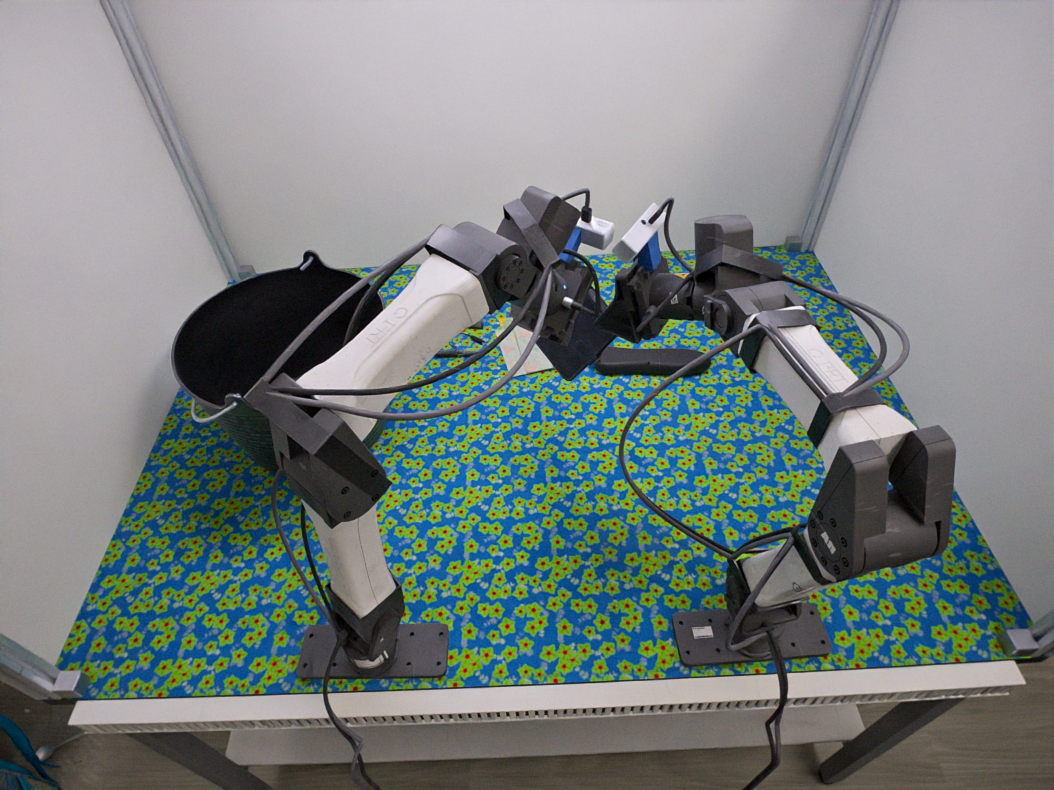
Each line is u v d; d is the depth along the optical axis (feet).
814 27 3.643
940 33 3.151
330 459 1.725
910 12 3.378
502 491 3.363
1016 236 2.744
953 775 4.596
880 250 3.807
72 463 3.010
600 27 3.622
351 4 3.501
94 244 3.246
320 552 3.162
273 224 4.512
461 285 1.903
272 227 4.530
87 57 3.243
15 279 2.712
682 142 4.143
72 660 2.836
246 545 3.208
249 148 4.095
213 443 3.681
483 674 2.722
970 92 2.970
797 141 4.153
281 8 3.505
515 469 3.457
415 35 3.629
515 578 3.020
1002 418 2.884
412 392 3.888
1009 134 2.747
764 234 4.678
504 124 4.027
